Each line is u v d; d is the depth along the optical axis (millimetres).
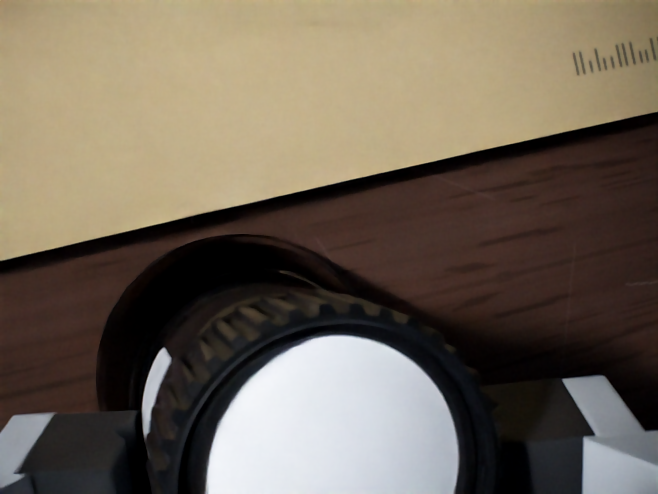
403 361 87
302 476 82
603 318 148
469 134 135
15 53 119
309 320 80
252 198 127
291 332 80
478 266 143
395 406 85
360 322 81
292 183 128
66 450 96
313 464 82
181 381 82
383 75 131
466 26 134
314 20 129
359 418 83
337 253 137
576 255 147
